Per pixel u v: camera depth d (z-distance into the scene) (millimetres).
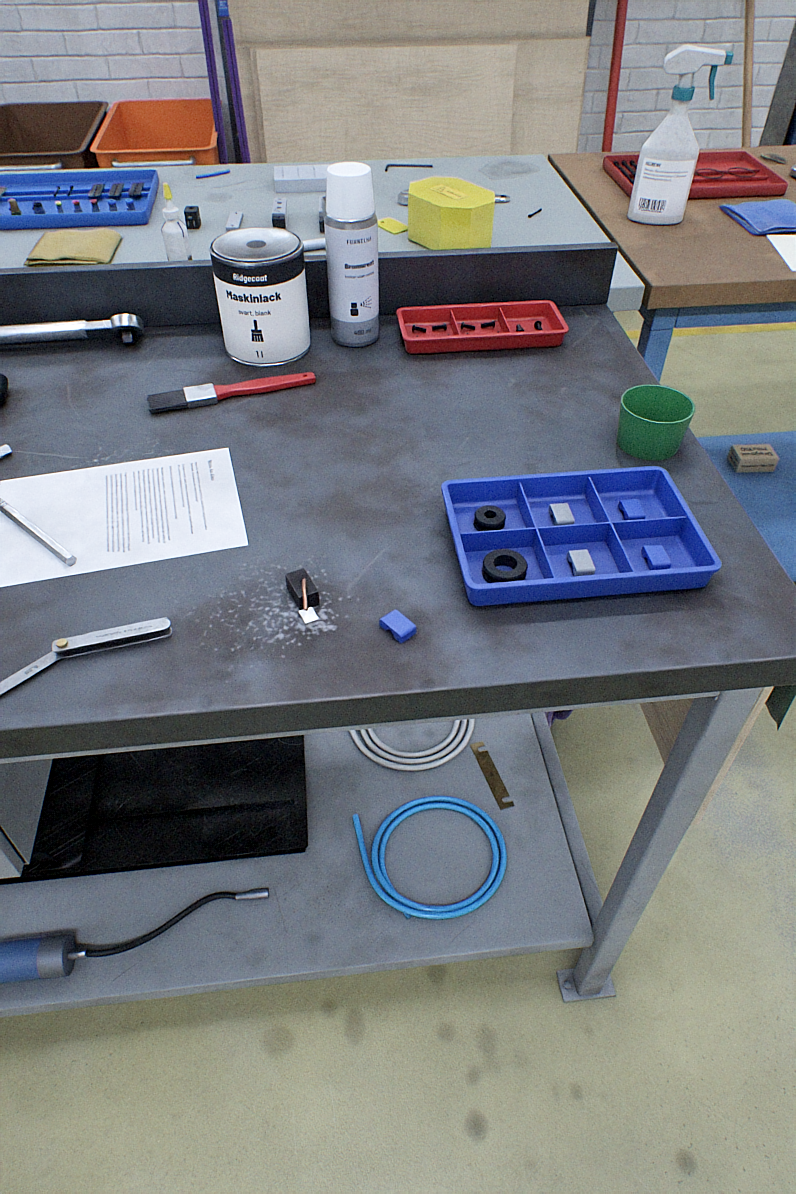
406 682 641
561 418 916
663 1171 1155
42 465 847
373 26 2763
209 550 752
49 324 1007
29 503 800
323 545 758
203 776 1365
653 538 763
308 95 2759
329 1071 1243
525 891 1243
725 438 2163
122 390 955
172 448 870
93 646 659
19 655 659
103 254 1261
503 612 697
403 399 943
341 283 973
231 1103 1212
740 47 3050
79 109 2902
